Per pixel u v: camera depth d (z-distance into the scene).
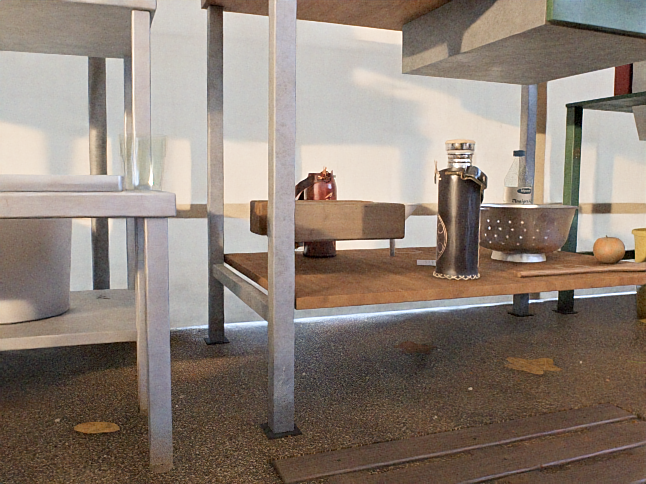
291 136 0.880
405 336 1.524
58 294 1.105
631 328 1.620
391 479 0.783
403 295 0.977
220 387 1.130
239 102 1.583
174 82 1.519
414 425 0.961
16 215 0.693
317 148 1.672
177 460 0.829
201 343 1.437
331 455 0.853
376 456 0.850
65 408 1.011
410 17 1.453
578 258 1.429
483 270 1.216
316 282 1.051
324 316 1.723
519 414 1.008
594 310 1.854
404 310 1.836
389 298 0.968
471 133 1.859
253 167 1.614
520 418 0.995
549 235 1.306
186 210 1.559
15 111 1.398
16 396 1.062
